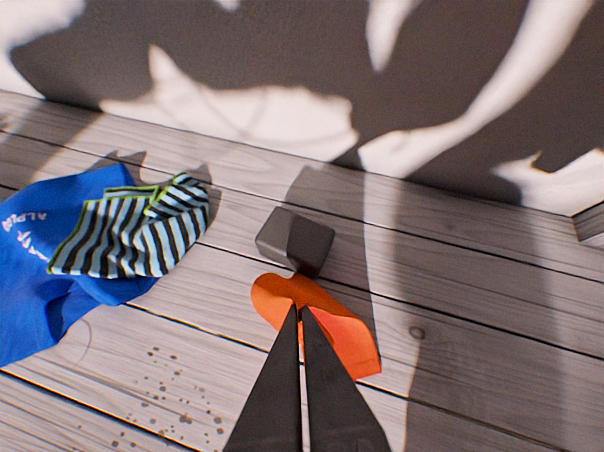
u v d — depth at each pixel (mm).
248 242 378
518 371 297
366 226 395
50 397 280
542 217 406
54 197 372
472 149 356
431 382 291
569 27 223
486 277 355
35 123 507
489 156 358
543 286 349
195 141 486
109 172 416
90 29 366
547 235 390
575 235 390
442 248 377
